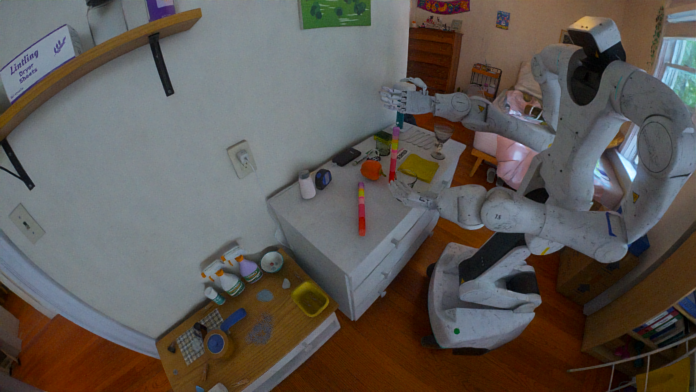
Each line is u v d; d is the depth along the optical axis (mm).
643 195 158
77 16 126
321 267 800
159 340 578
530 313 734
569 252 1148
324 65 743
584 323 829
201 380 500
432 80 3248
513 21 2116
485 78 2978
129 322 475
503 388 721
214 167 606
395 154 745
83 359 548
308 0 535
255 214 820
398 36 959
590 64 226
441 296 932
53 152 197
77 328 707
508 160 1600
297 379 884
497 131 595
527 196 545
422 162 926
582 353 685
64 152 224
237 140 631
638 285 493
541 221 355
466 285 754
